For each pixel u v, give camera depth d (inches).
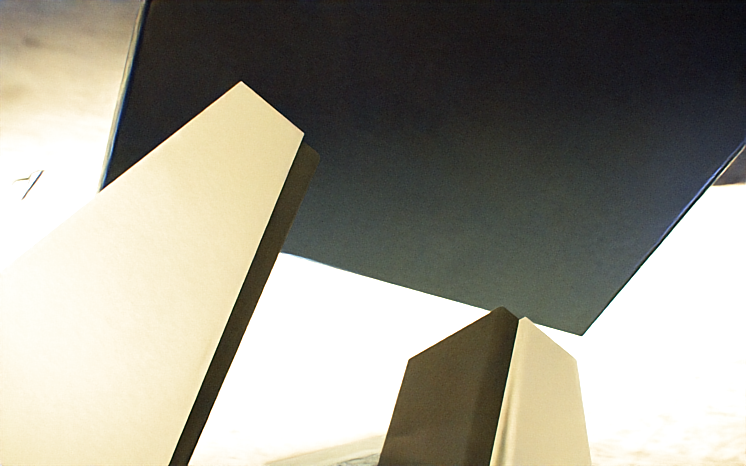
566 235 5.87
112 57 6.71
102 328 2.28
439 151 5.50
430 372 3.37
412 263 6.15
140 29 5.11
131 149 5.68
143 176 2.57
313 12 4.94
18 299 2.18
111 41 6.62
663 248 7.53
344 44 5.06
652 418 9.04
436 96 5.24
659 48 4.93
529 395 3.13
